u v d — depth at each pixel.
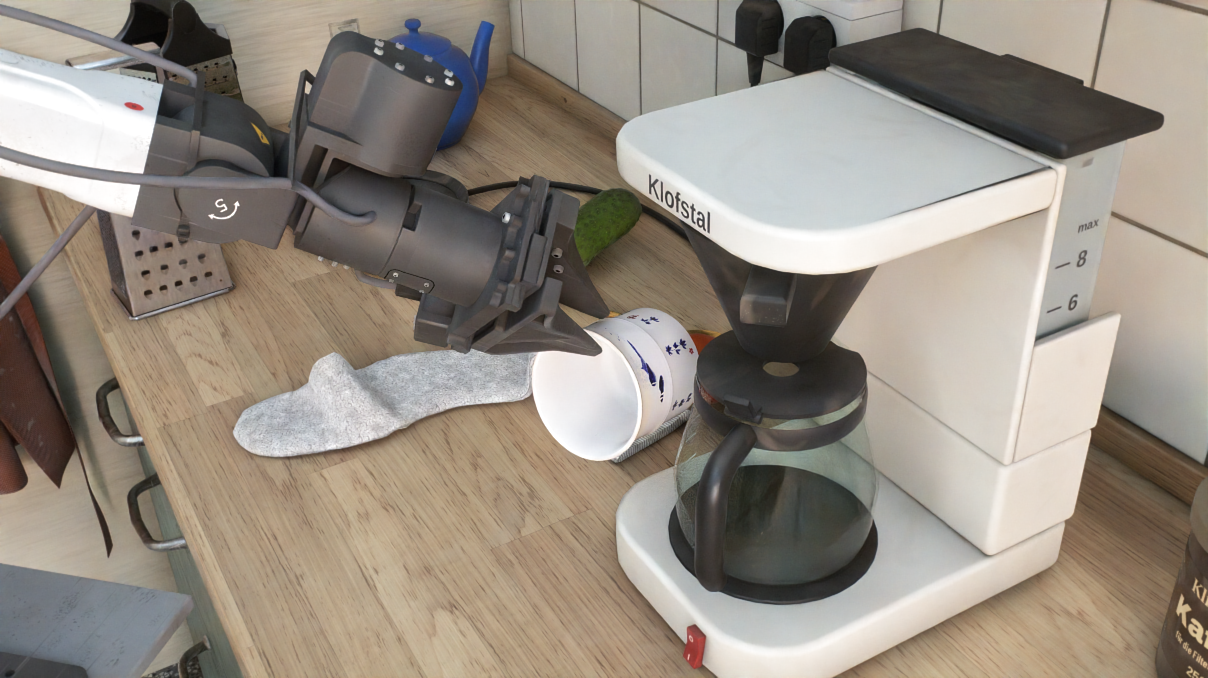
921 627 0.752
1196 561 0.674
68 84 0.593
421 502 0.893
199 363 1.067
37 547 1.649
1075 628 0.767
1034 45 0.876
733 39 1.201
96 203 0.607
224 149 0.605
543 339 0.736
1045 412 0.714
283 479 0.922
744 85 1.207
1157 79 0.796
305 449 0.942
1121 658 0.745
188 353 1.082
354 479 0.919
